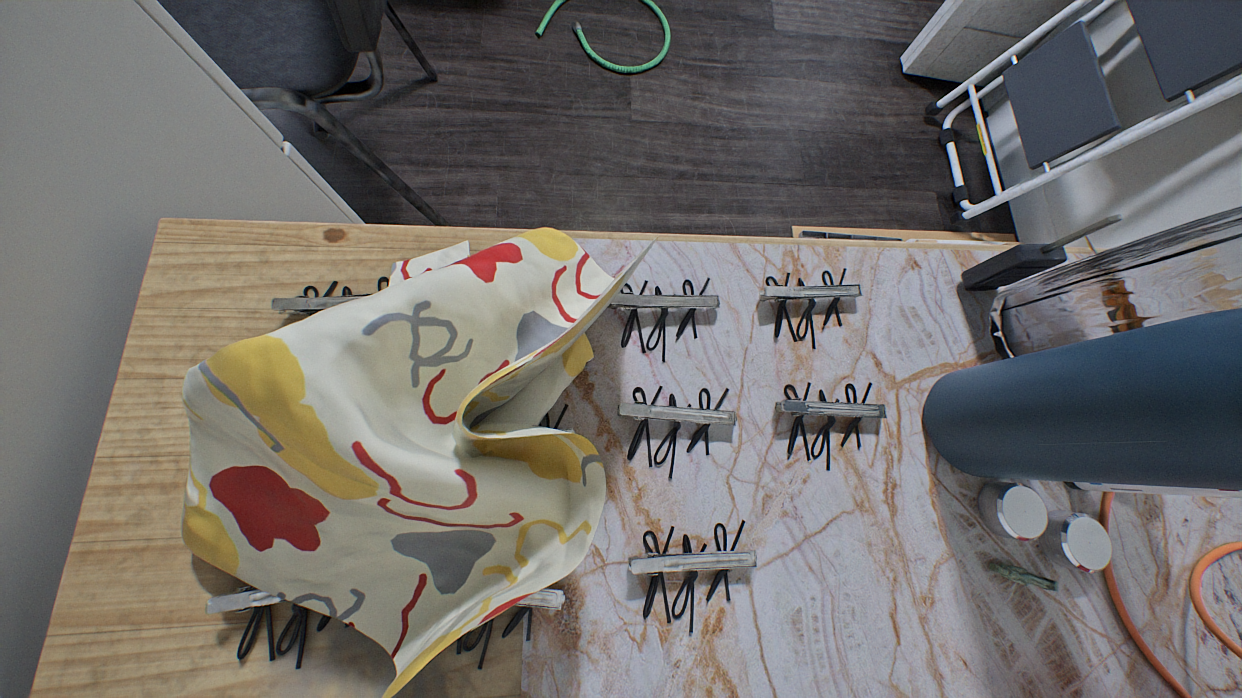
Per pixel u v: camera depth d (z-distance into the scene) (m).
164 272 0.277
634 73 1.347
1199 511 0.316
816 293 0.313
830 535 0.282
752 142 1.333
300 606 0.234
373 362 0.188
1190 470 0.180
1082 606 0.289
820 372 0.309
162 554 0.240
